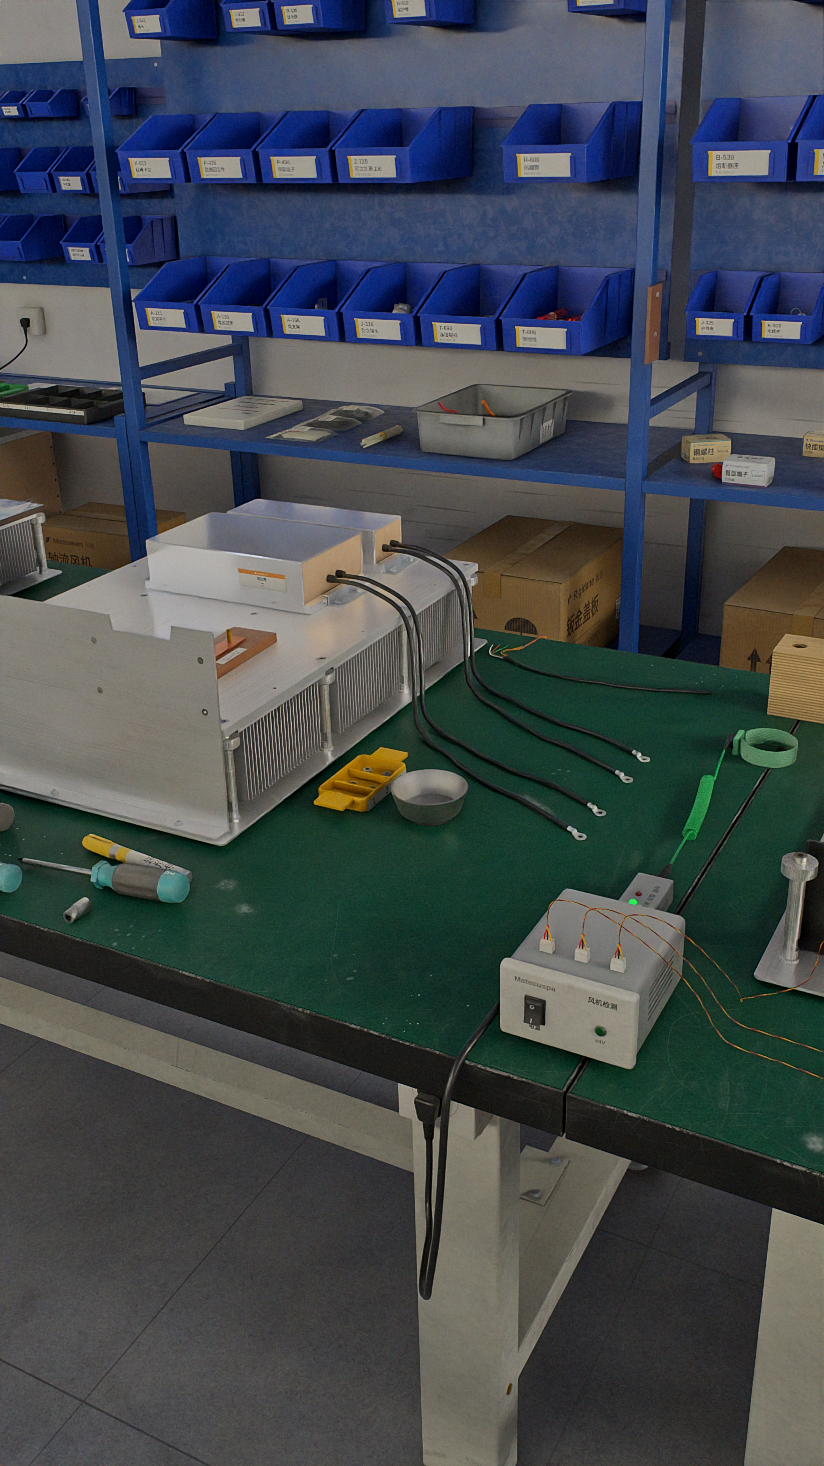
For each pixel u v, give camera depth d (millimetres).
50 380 4521
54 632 1402
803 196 2965
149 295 3551
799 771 1509
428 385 3973
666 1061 1054
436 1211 1102
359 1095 2223
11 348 4677
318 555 1666
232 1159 2094
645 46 2749
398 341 3196
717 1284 1850
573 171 2847
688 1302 1824
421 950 1202
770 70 2901
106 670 1386
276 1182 2046
